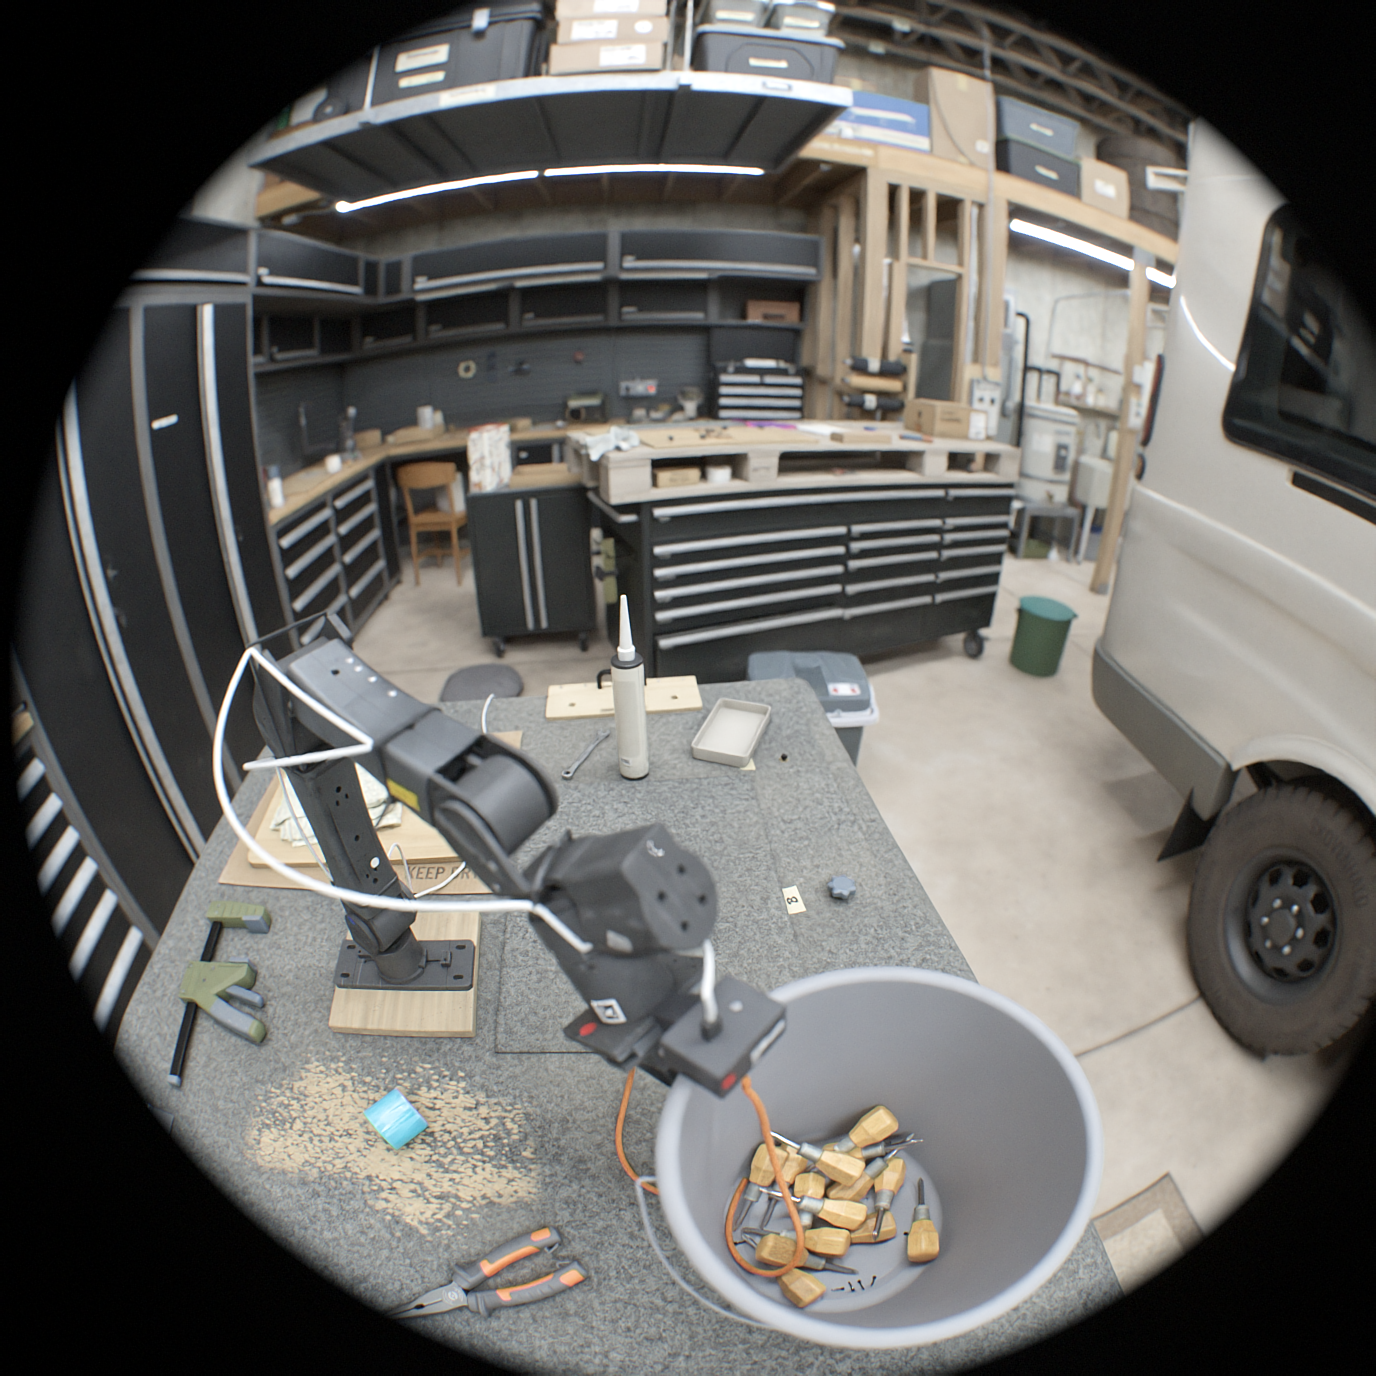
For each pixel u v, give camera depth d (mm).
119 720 1221
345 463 3309
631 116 1875
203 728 1703
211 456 1685
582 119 1854
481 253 3125
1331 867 969
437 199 3148
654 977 392
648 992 384
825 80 1580
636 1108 557
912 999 437
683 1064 328
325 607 2829
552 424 4155
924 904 825
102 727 1135
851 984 431
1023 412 4144
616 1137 519
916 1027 449
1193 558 1437
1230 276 1075
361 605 3325
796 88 1556
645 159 2453
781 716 1237
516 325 3677
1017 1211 322
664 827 353
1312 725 1048
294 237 1903
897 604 2785
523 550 2835
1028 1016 387
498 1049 598
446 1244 379
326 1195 386
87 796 1031
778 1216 446
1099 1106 1146
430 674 2960
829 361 4030
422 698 2761
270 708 421
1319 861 1013
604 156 2405
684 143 2274
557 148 2195
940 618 2995
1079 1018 1398
